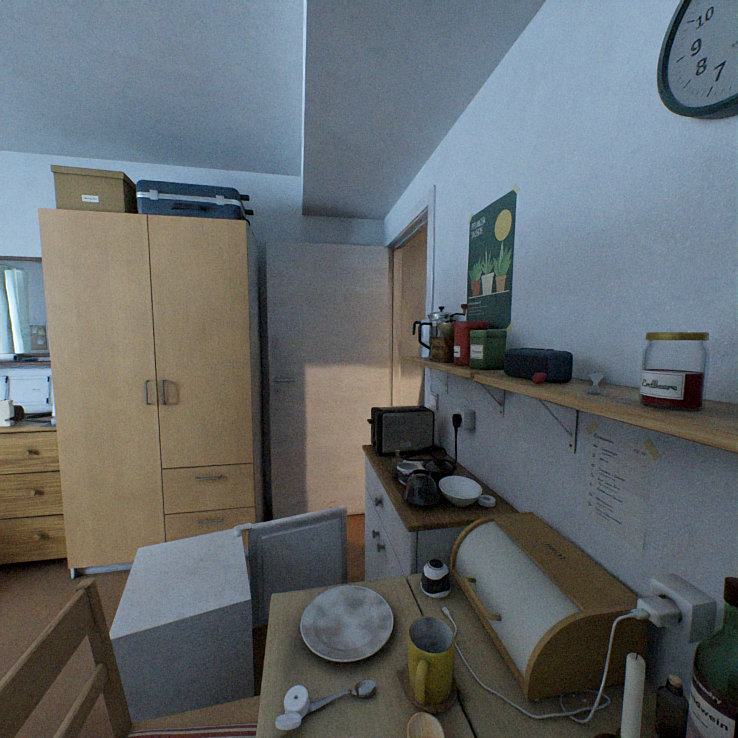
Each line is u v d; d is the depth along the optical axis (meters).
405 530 1.025
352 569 2.053
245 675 1.165
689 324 0.589
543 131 0.928
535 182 0.963
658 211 0.636
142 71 1.516
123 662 1.014
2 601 1.802
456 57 1.098
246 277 1.973
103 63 1.472
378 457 1.491
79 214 1.790
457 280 1.445
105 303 1.851
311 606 0.795
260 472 2.402
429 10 0.939
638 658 0.493
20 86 1.610
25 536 1.995
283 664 0.676
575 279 0.829
